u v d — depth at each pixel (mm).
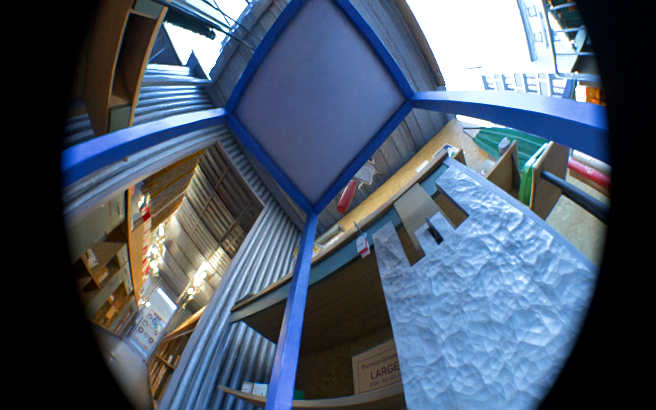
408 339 177
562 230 272
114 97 282
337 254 525
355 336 770
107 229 453
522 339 68
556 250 79
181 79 1058
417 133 1739
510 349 73
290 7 310
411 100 364
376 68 380
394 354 328
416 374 133
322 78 390
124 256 773
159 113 893
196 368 441
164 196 1168
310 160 458
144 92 779
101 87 216
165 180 1056
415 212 388
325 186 482
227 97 1652
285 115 419
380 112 416
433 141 1578
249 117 418
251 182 1750
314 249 809
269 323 743
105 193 352
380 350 363
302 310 237
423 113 1661
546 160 216
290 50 366
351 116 420
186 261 2638
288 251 1745
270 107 411
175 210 1653
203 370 461
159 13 276
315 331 749
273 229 1705
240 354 707
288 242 1810
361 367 357
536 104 77
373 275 586
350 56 372
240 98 395
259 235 1488
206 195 2058
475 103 161
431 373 122
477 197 240
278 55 369
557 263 72
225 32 243
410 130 1676
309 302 649
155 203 1074
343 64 379
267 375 740
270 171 441
